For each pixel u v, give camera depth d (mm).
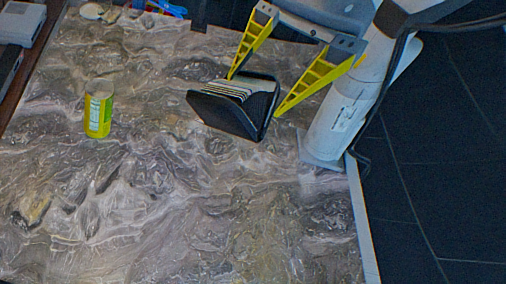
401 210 2025
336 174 959
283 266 818
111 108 988
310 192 927
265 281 800
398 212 2019
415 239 1926
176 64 1202
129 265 824
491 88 2425
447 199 2046
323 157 964
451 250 1887
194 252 839
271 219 883
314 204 907
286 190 929
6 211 905
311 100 1116
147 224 879
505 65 2502
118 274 813
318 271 811
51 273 817
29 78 1756
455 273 1823
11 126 1058
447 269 1834
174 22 1341
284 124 1058
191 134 1032
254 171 962
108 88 965
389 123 2378
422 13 754
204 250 841
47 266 826
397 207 2036
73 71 1185
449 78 2520
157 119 1064
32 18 1871
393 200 2062
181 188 934
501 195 2037
